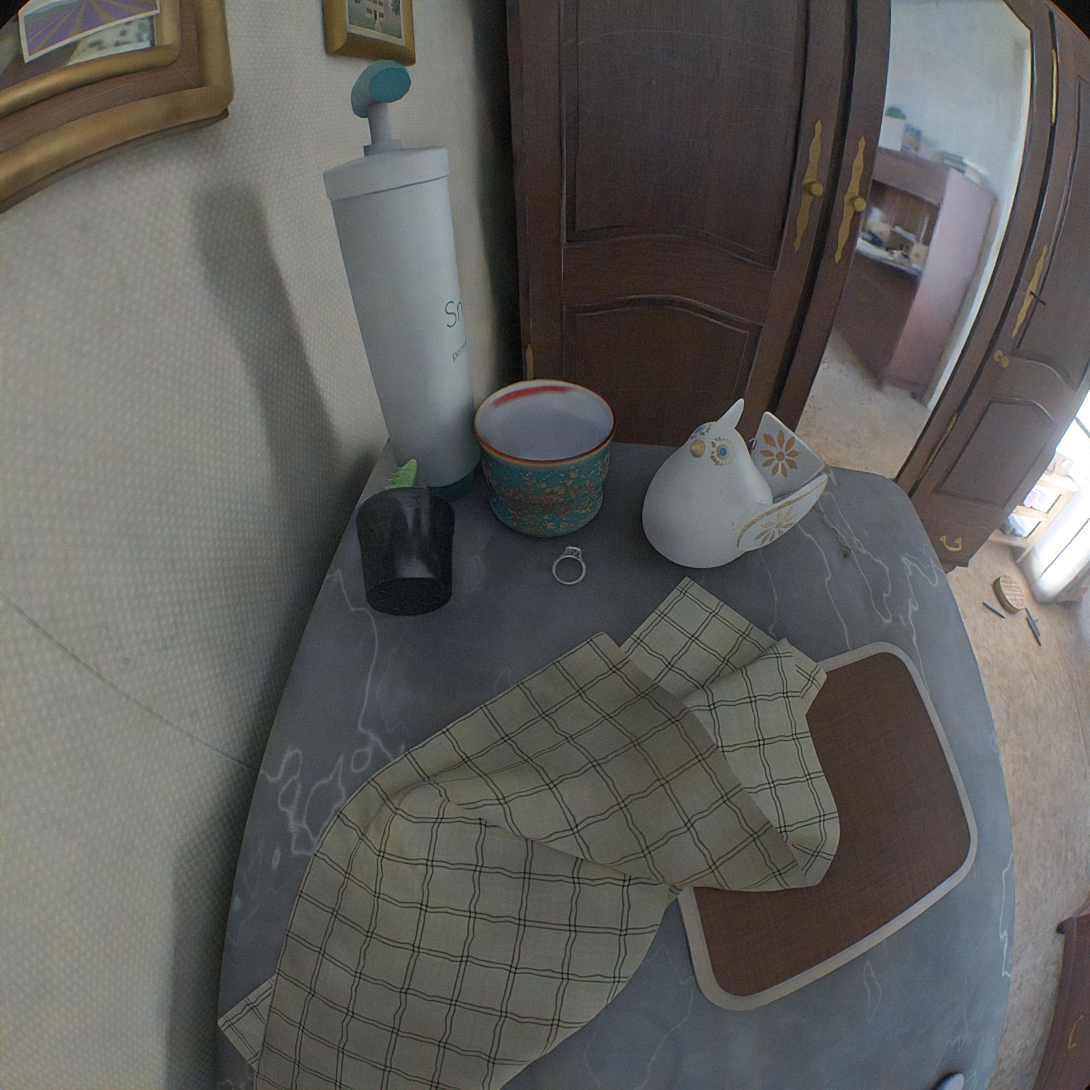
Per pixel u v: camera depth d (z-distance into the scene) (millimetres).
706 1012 137
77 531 116
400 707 240
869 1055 96
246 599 235
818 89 360
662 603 276
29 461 88
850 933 147
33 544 94
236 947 149
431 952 158
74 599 115
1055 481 935
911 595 272
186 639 184
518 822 171
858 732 215
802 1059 108
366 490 345
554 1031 126
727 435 223
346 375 330
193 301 158
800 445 258
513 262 1015
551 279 732
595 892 175
